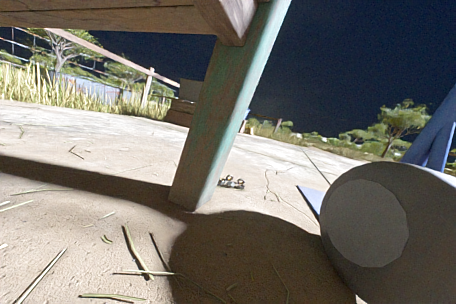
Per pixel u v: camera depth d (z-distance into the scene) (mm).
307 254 215
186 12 217
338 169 1147
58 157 328
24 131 434
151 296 127
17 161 277
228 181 379
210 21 152
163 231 197
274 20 194
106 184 270
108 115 1178
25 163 277
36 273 125
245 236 222
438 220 115
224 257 180
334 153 5245
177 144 724
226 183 379
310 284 171
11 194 199
